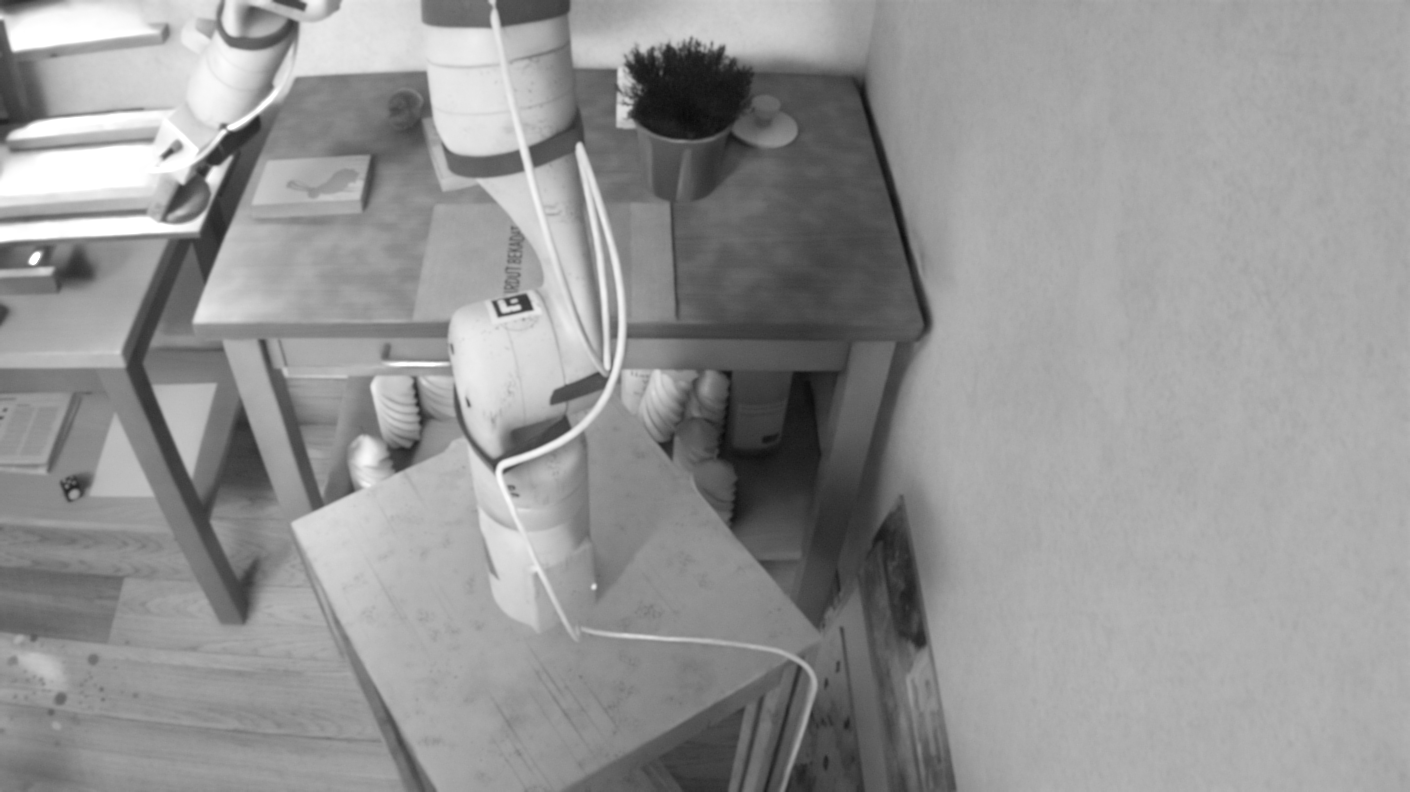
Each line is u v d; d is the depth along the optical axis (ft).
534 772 2.824
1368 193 1.580
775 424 5.812
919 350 4.510
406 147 4.754
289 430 4.589
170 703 5.594
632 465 3.569
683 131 4.231
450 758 2.827
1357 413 1.632
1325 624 1.695
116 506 5.514
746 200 4.627
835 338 4.211
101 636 5.817
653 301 4.145
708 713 3.062
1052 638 3.007
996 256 3.547
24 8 5.061
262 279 4.117
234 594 5.855
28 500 5.463
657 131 4.398
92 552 6.213
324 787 5.393
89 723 5.418
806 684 3.382
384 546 3.278
